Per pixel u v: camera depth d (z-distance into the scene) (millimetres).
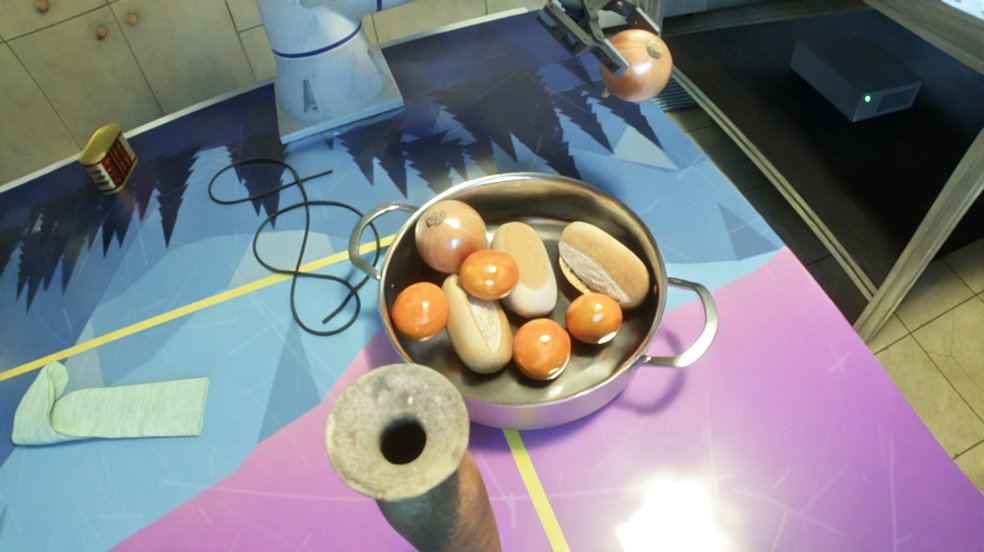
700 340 498
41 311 705
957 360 1233
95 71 1722
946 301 1353
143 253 760
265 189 820
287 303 676
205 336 654
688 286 545
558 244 695
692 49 1832
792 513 460
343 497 516
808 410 525
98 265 755
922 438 483
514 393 573
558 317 628
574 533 478
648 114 854
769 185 1706
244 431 568
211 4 1735
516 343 567
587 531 478
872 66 1548
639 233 602
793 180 1385
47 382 592
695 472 502
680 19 2450
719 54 1805
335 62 847
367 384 265
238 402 592
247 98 1001
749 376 559
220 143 915
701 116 1956
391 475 240
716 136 1878
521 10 1124
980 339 1262
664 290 539
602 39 540
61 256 778
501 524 490
